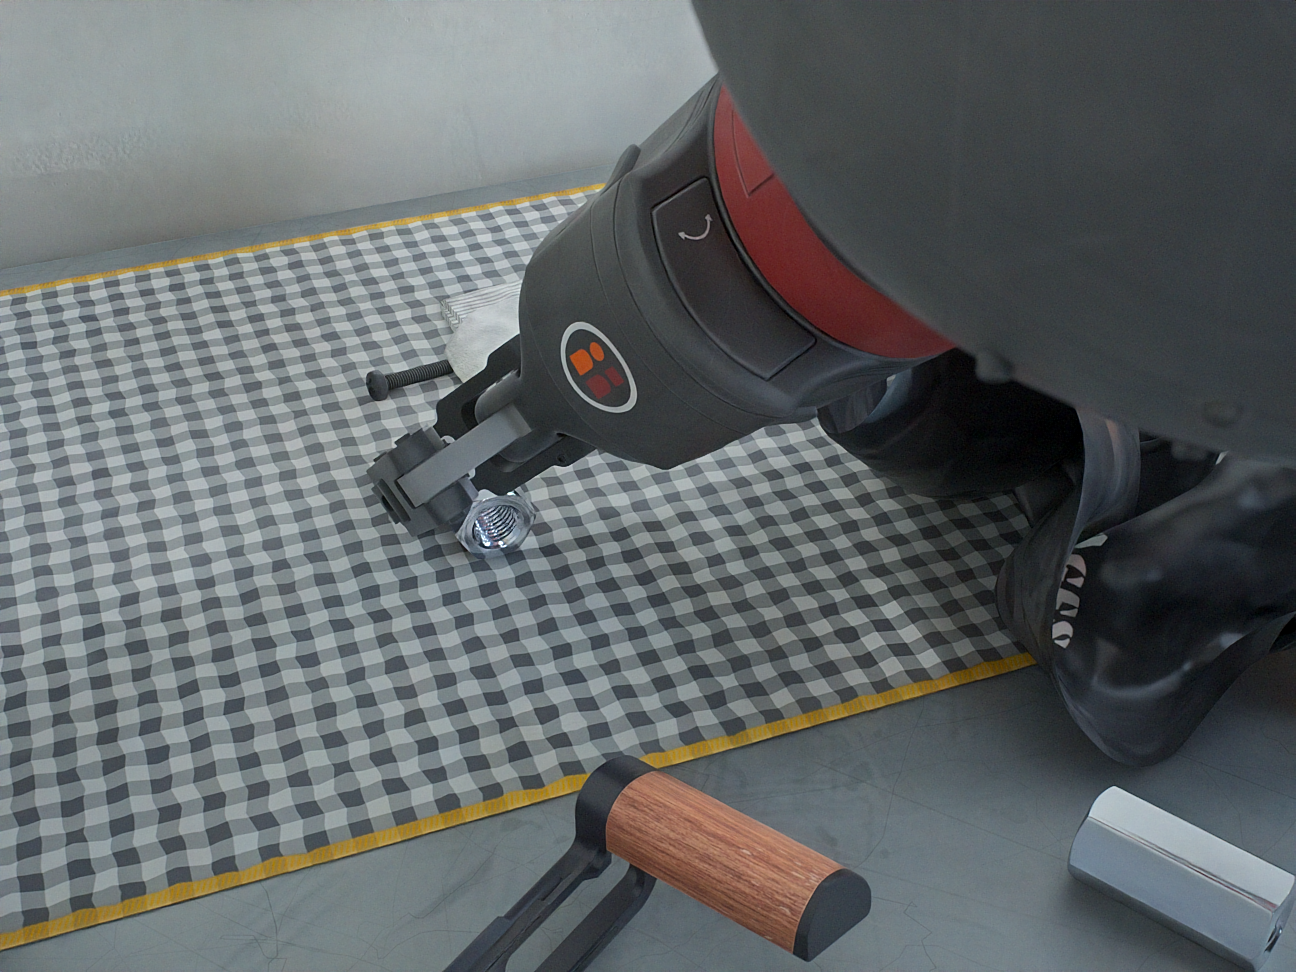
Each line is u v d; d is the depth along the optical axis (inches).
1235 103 4.14
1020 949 17.21
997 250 4.89
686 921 17.50
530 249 28.45
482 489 20.39
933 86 4.60
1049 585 18.45
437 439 18.91
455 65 29.82
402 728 19.64
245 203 29.89
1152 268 4.61
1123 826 17.23
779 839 15.73
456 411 20.08
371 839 18.34
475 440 18.53
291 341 26.23
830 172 5.23
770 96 5.28
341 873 18.02
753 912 15.32
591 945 16.95
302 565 21.98
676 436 15.32
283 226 29.19
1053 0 4.22
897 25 4.57
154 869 18.04
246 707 19.94
